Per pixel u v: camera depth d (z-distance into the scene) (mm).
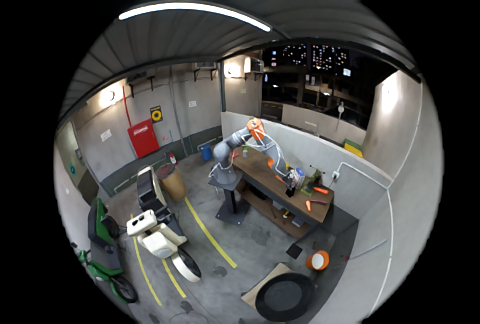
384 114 860
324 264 829
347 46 352
